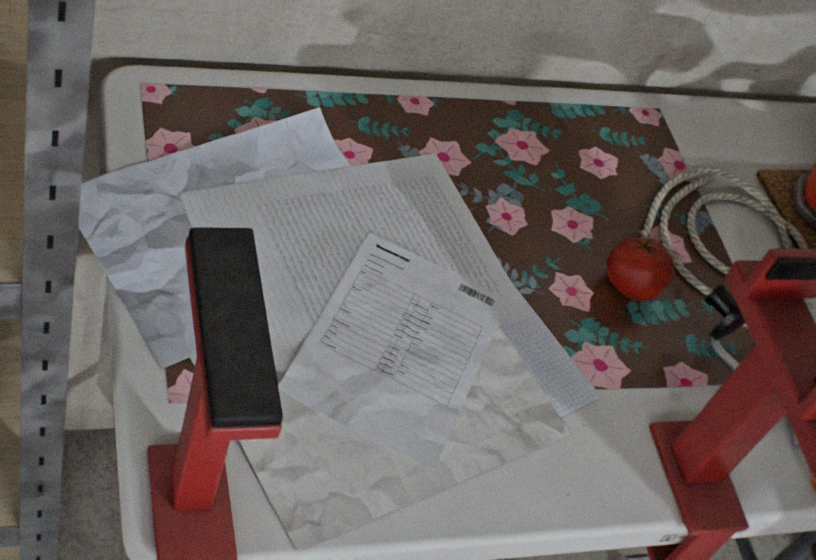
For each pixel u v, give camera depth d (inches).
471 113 50.23
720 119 54.47
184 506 34.92
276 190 44.56
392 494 37.68
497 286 44.35
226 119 46.34
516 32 51.06
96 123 50.48
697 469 39.73
